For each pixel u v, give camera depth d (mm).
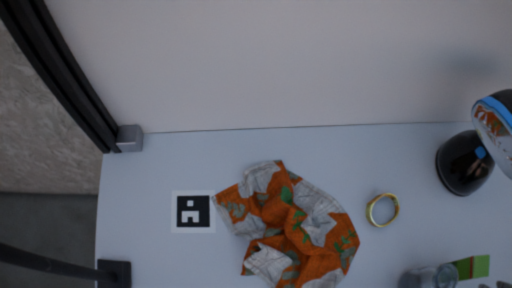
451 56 407
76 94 382
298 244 458
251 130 580
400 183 537
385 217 509
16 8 232
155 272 461
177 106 502
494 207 509
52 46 308
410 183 537
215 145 565
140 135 551
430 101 523
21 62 524
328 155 560
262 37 377
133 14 323
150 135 572
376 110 546
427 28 358
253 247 461
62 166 1021
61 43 330
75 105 419
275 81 459
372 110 545
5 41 459
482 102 318
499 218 498
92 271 363
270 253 451
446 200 520
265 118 553
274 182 514
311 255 462
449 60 416
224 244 487
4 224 1216
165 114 521
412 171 547
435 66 431
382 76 455
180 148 561
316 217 506
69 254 1190
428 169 549
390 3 325
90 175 1110
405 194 527
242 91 477
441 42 381
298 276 458
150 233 491
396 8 331
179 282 456
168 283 454
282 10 338
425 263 468
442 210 512
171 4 318
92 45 357
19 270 1118
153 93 465
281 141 571
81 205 1300
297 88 477
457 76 453
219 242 489
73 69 371
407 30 364
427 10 329
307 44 391
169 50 385
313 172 546
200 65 417
